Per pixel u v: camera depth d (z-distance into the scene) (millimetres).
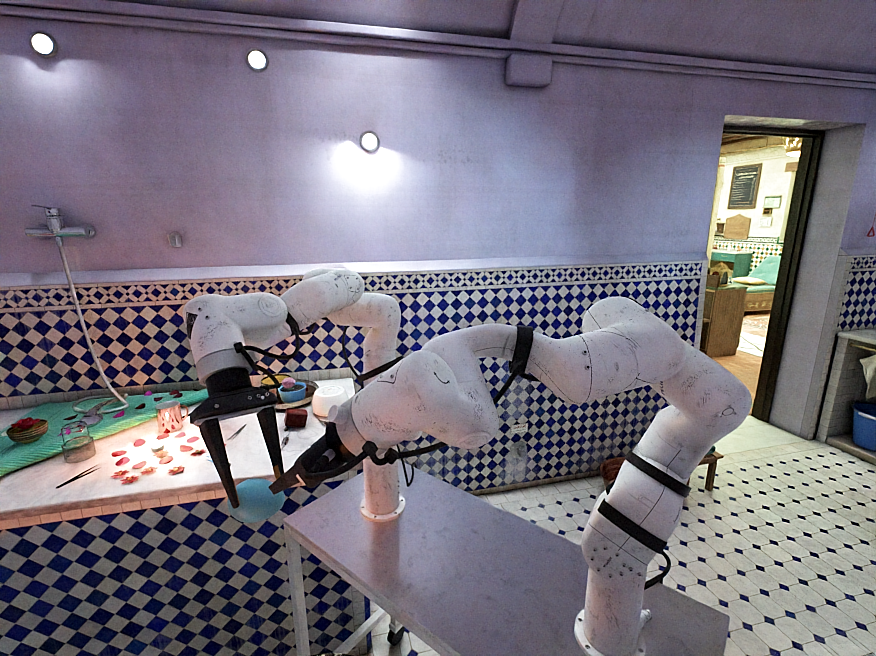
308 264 2012
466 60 1977
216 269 1914
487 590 930
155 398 1828
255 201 1899
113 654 1345
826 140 2823
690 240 2497
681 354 529
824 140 2834
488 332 543
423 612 879
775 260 7407
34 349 1777
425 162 2036
